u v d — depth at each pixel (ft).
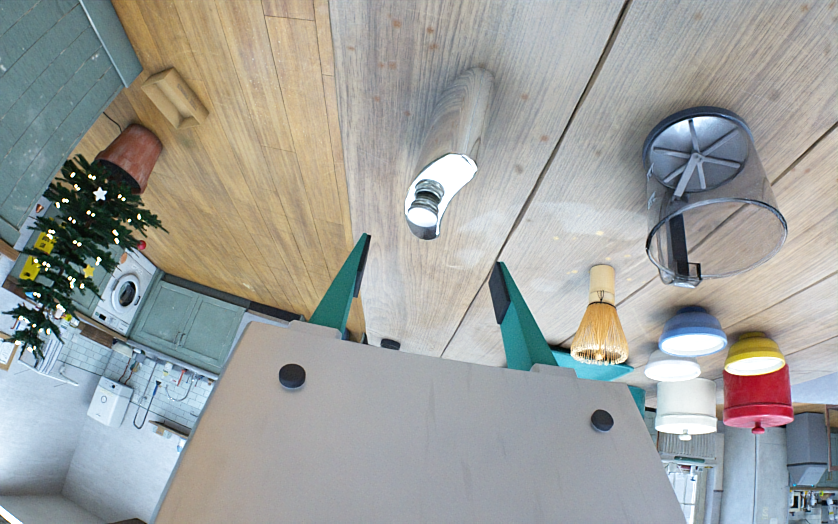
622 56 0.682
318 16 3.423
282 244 8.350
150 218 5.613
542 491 0.236
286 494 0.200
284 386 0.266
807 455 10.063
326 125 4.815
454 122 0.730
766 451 11.653
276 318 12.980
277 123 4.958
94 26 3.355
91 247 4.807
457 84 0.814
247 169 6.085
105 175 4.724
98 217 4.905
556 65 0.748
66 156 3.624
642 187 0.978
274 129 5.079
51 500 9.694
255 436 0.226
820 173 0.718
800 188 0.781
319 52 3.819
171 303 12.659
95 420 12.128
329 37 3.628
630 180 0.970
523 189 1.123
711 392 2.139
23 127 2.928
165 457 11.999
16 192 3.046
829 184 0.730
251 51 3.939
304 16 3.445
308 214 6.933
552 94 0.814
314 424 0.246
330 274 9.175
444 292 1.902
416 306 2.156
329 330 0.382
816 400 2.873
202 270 11.664
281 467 0.214
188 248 10.200
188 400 13.007
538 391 0.317
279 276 10.208
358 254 0.538
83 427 11.922
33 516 8.001
